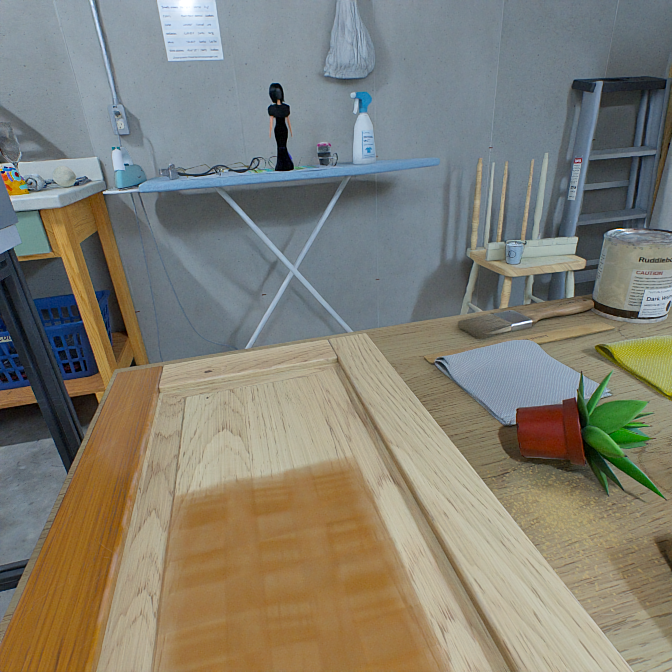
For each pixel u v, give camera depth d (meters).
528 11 1.948
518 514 0.351
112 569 0.286
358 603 0.255
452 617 0.250
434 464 0.357
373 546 0.290
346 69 1.801
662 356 0.554
